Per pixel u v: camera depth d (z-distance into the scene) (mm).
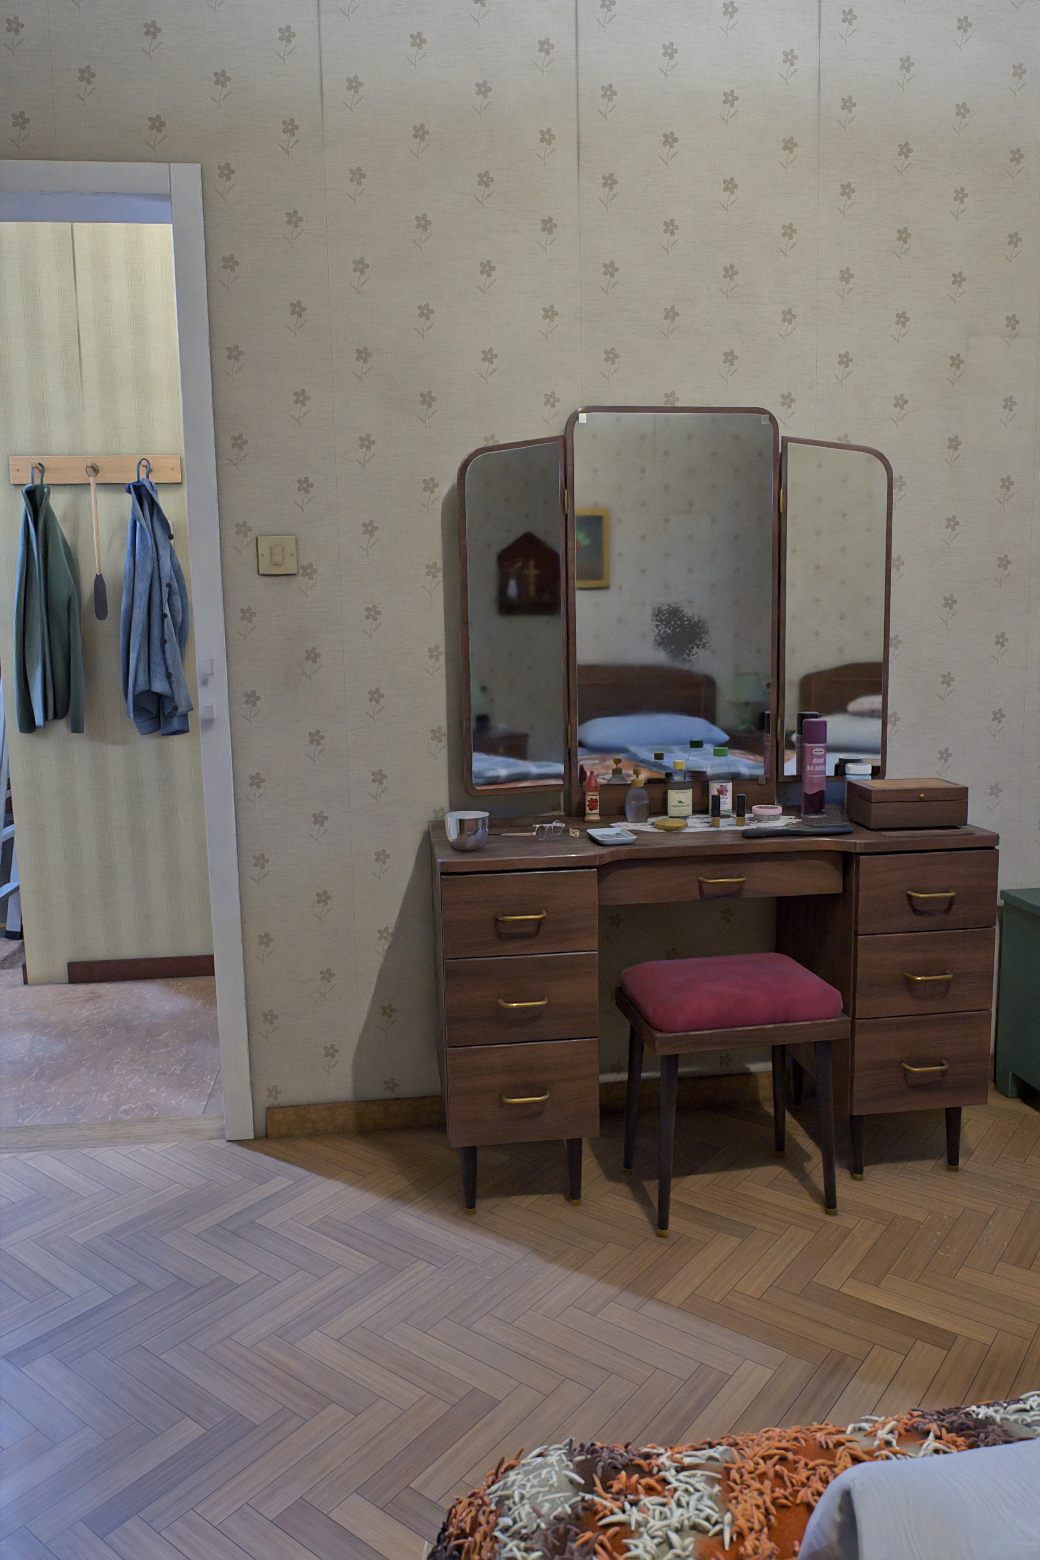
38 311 3279
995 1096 2558
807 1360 1647
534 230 2248
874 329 2365
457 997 1983
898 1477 682
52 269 3268
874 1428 838
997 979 2615
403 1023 2442
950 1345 1672
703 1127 2437
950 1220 2029
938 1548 652
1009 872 2581
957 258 2367
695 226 2288
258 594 2277
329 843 2366
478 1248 1974
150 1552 1316
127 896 3550
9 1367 1663
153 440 3371
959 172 2342
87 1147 2394
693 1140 2376
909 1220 2033
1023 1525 660
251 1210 2119
